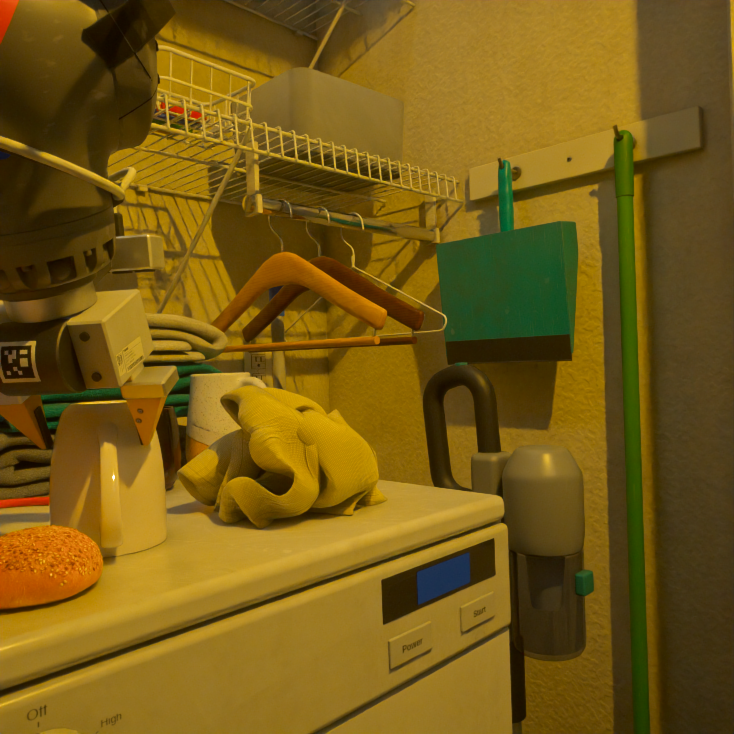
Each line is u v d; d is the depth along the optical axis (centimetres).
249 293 108.3
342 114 111.1
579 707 112.2
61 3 34.6
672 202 99.7
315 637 45.4
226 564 43.7
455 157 127.4
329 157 110.3
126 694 35.9
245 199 99.0
